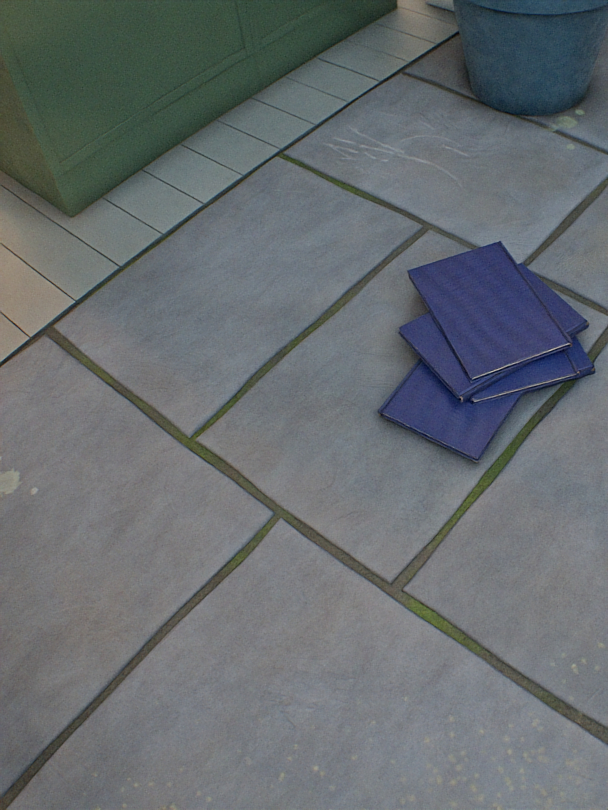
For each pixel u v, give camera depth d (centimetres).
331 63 143.9
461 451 89.6
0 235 115.5
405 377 95.1
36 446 91.3
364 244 112.5
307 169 124.2
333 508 86.7
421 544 84.1
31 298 106.8
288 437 92.4
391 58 144.4
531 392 96.3
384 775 69.1
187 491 87.8
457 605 79.8
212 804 66.8
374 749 70.6
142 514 85.8
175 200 119.4
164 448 91.3
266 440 92.1
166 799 66.9
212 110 131.1
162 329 103.0
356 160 124.6
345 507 86.8
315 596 80.3
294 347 101.1
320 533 84.9
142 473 89.2
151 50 114.2
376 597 80.3
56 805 65.8
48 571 81.1
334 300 106.0
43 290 107.7
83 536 83.9
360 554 83.3
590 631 77.9
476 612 79.3
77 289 107.7
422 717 72.7
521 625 78.4
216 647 76.5
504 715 72.8
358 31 151.3
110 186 120.9
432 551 84.0
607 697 73.7
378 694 74.0
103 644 76.3
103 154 116.6
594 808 67.1
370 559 82.9
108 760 68.9
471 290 99.4
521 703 73.5
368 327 103.0
